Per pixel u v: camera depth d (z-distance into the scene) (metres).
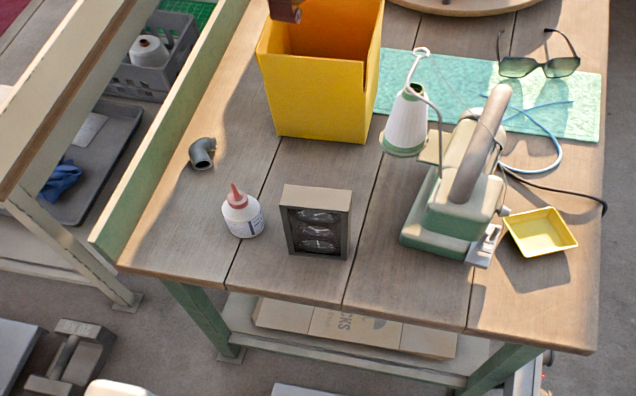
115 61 1.414
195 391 1.680
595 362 1.712
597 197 1.015
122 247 0.976
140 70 1.840
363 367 1.521
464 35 1.247
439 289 0.940
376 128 1.118
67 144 1.301
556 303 0.926
